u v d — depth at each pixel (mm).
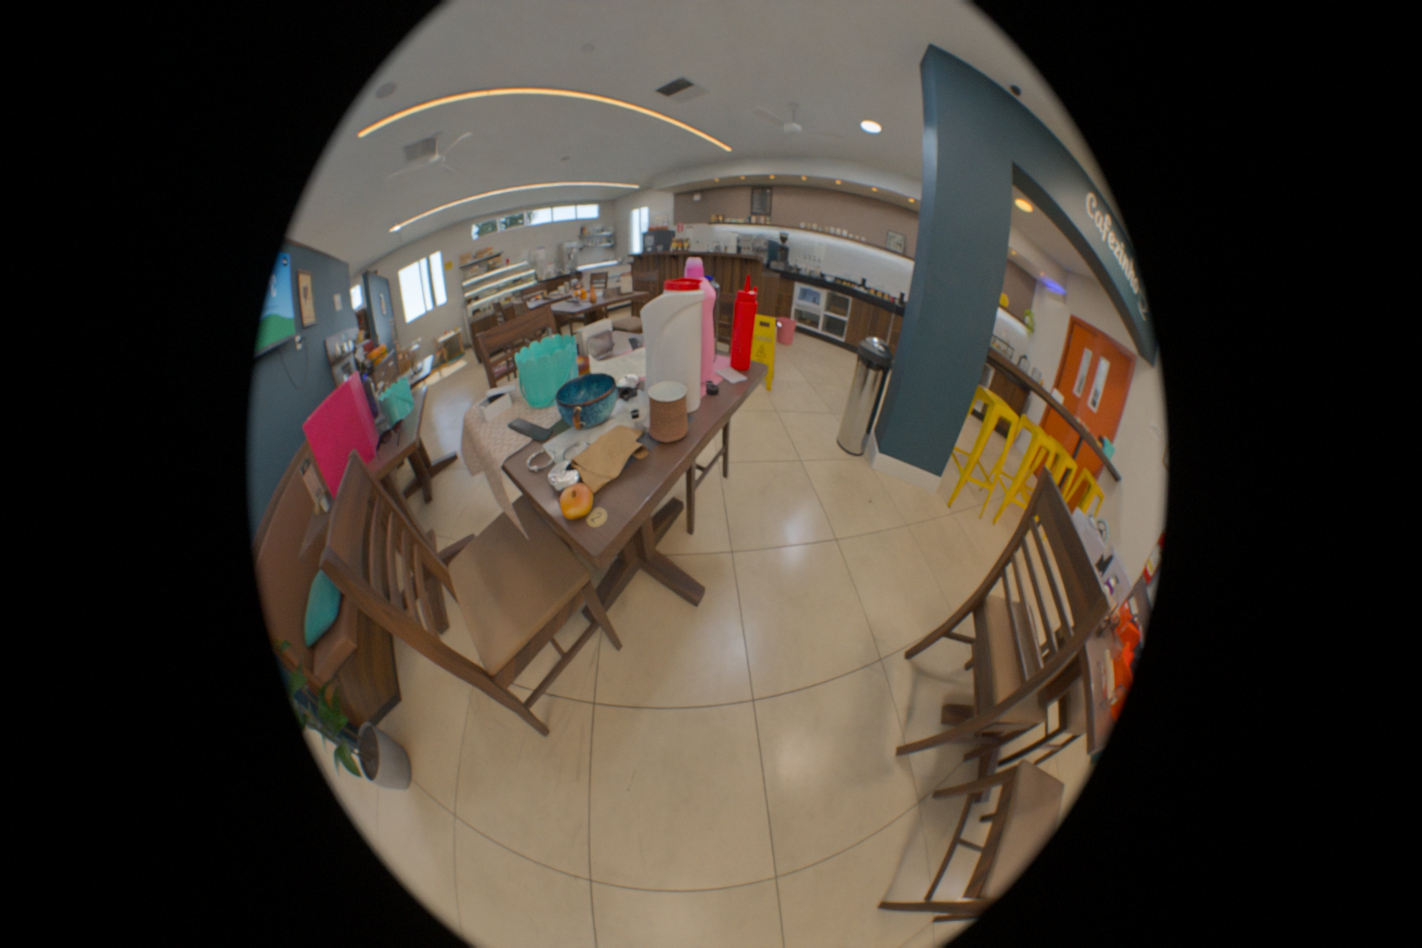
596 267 4960
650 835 429
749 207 4378
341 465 286
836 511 1462
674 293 483
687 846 412
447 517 1208
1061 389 1235
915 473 1601
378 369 1110
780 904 228
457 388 2731
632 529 407
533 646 508
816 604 1061
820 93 1217
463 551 603
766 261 4283
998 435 2517
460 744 435
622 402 655
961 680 656
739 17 528
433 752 339
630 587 1101
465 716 527
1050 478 271
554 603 559
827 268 4071
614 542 371
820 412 2316
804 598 1085
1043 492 298
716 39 768
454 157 1102
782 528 1373
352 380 310
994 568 481
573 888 215
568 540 379
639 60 956
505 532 686
